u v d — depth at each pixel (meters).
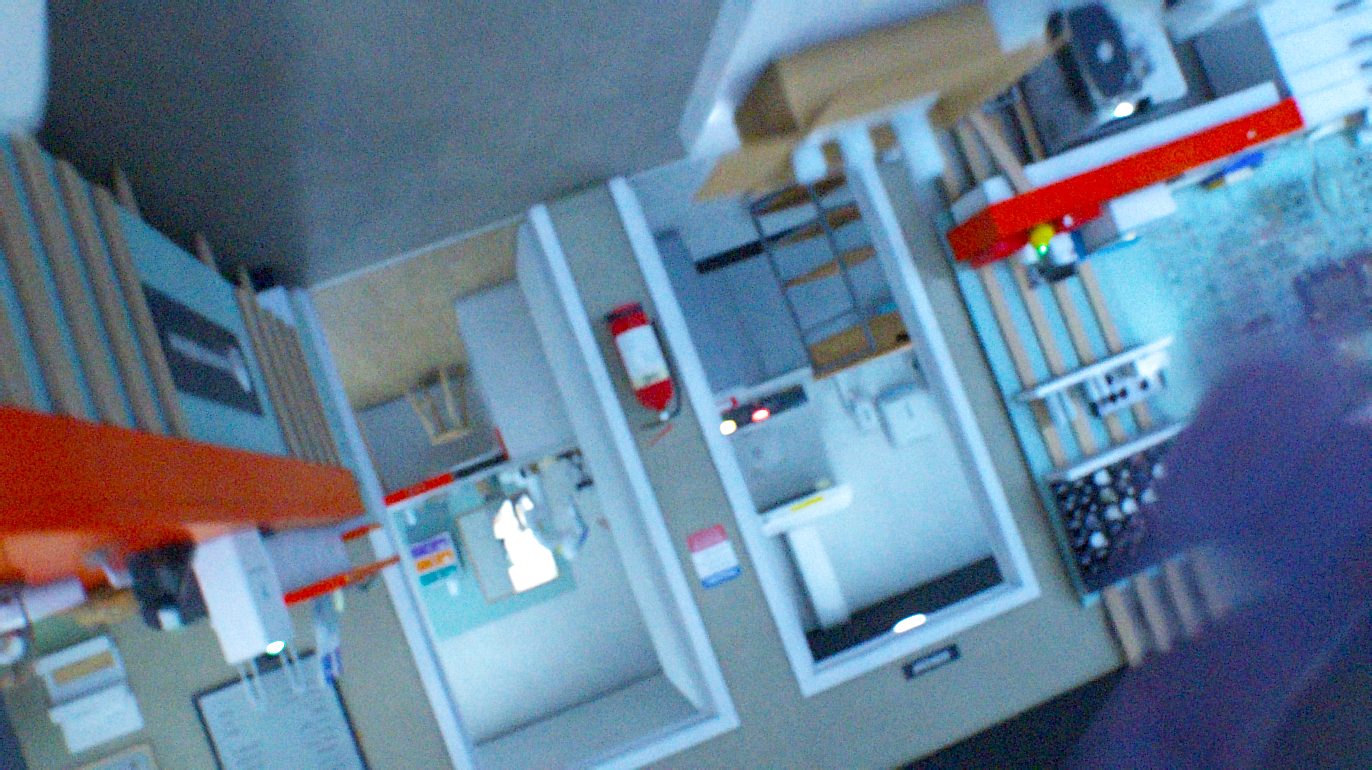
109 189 2.631
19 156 1.647
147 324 1.969
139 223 2.229
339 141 2.906
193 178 2.767
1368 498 0.055
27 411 1.328
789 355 7.004
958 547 7.667
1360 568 0.057
